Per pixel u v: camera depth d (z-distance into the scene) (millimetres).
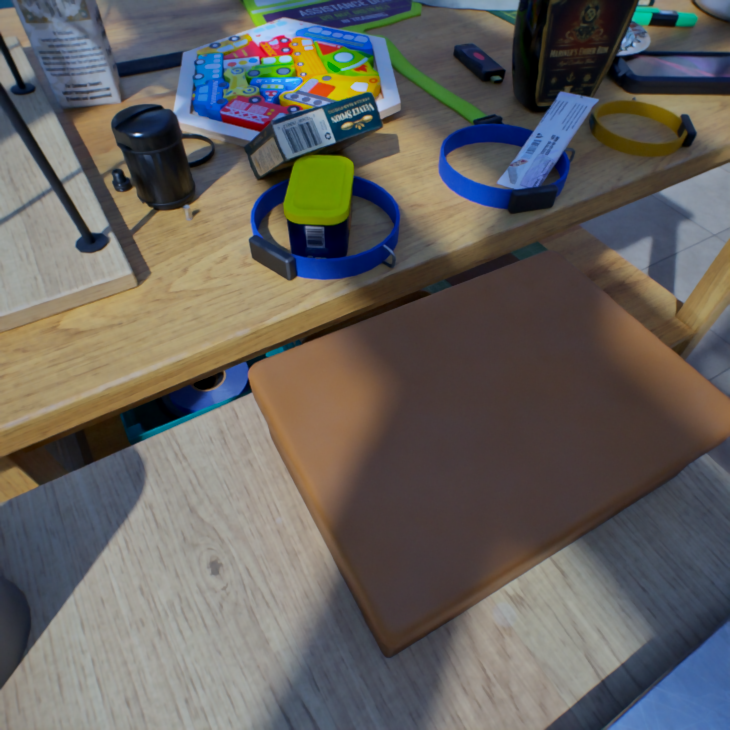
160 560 314
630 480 270
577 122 548
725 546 331
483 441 281
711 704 259
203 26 776
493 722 269
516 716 271
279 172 541
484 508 258
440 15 835
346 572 255
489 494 262
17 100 580
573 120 549
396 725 267
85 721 264
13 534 321
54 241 434
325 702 272
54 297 396
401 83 679
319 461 271
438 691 277
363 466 270
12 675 275
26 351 384
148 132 432
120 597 300
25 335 394
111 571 309
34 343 389
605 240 1953
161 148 445
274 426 287
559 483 267
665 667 288
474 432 285
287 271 429
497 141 592
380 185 532
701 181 2228
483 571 239
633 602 308
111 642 286
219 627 293
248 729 264
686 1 909
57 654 282
